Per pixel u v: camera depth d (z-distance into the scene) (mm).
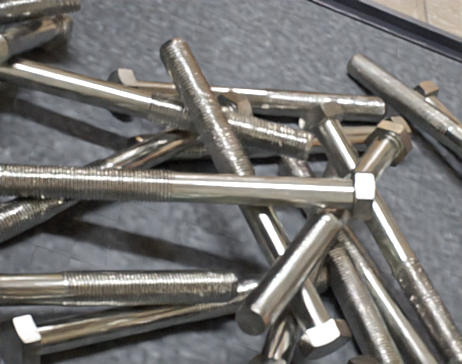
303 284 423
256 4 591
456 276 508
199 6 572
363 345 447
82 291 397
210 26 565
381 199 475
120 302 406
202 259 460
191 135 474
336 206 431
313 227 426
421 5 898
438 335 458
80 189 423
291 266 407
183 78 459
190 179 426
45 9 481
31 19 483
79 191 423
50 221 444
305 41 585
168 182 424
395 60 604
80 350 409
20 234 434
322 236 425
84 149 477
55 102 489
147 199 427
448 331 458
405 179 541
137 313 413
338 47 593
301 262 411
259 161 511
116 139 487
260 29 578
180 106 465
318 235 424
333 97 541
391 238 468
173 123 466
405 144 482
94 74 510
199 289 417
